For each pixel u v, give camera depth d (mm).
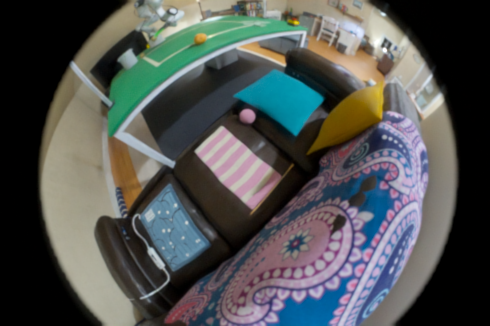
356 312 59
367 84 833
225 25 519
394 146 145
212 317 135
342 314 66
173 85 1089
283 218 402
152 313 226
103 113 1264
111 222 426
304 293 112
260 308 120
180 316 166
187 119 939
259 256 259
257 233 555
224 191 582
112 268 266
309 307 94
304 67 588
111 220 436
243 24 505
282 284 141
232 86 1006
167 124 944
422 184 98
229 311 134
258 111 679
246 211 556
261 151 624
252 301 137
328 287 102
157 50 497
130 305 272
